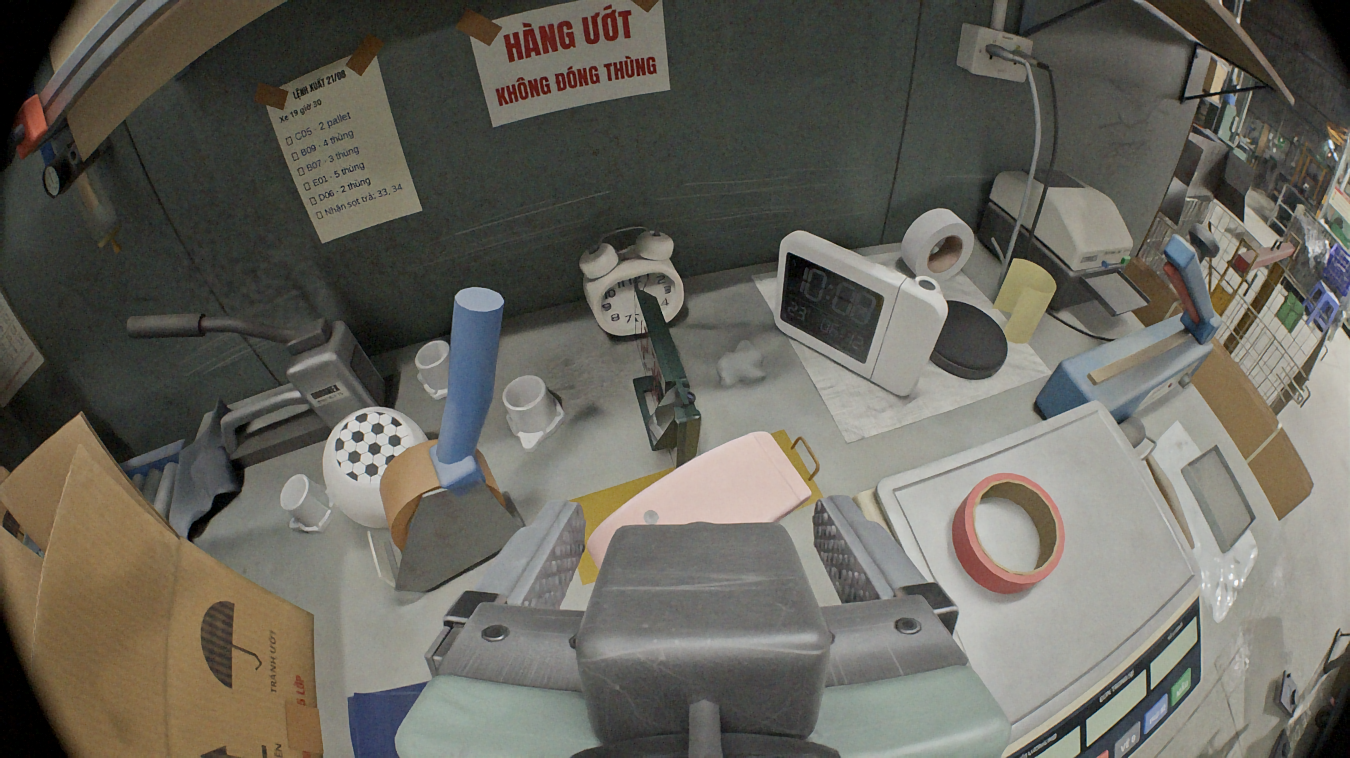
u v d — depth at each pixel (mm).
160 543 187
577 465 483
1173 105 578
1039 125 437
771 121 531
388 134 408
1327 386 1348
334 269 499
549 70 419
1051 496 318
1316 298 1774
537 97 438
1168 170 734
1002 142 616
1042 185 566
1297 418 1260
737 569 54
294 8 258
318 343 425
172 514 375
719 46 446
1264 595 793
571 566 126
